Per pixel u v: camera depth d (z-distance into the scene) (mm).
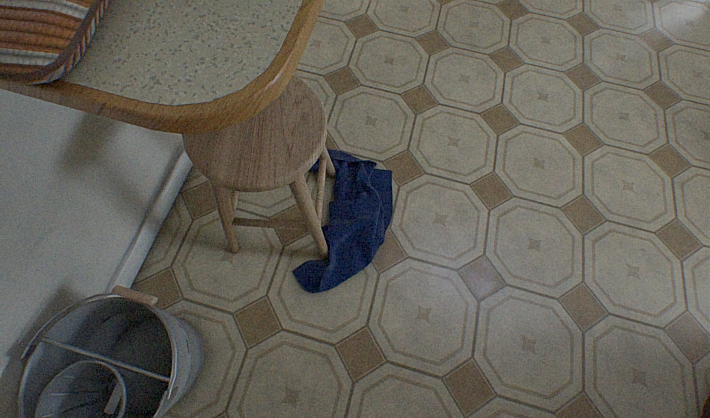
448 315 903
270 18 274
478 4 1365
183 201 1006
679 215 1034
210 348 857
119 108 237
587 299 930
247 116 257
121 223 821
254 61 256
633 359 875
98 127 678
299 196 637
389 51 1255
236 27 269
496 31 1310
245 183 531
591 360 871
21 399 595
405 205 1021
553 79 1226
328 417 807
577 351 878
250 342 865
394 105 1162
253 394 821
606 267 966
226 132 569
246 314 890
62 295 704
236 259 944
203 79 248
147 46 258
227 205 702
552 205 1035
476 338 883
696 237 1008
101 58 252
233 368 841
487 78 1219
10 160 530
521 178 1067
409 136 1115
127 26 265
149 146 846
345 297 914
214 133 567
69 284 714
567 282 946
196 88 245
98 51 254
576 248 985
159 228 962
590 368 864
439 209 1019
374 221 947
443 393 833
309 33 290
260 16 274
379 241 948
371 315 898
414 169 1069
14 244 573
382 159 1079
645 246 993
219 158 548
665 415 828
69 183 647
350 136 1109
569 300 927
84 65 249
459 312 907
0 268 561
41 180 590
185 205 1001
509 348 876
